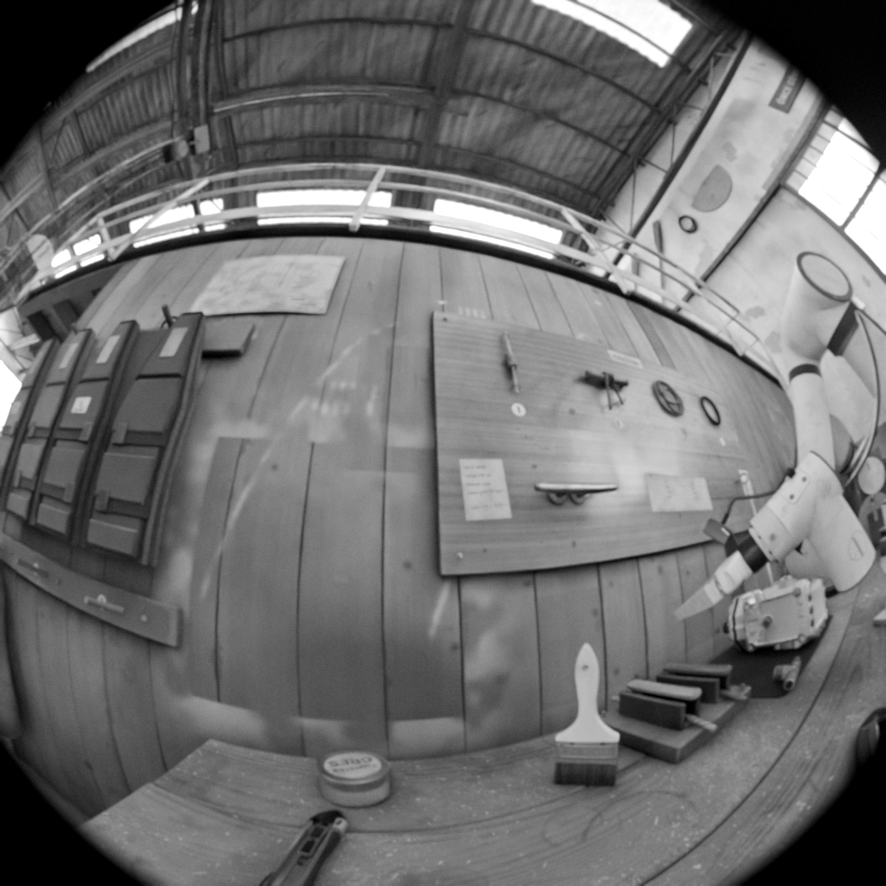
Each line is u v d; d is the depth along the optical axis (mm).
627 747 246
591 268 4858
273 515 466
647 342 980
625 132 2452
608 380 724
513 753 306
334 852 99
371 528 495
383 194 3961
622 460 651
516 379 659
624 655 470
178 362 417
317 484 505
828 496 169
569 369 744
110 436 344
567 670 445
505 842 122
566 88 1988
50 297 549
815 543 183
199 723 271
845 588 124
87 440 317
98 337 485
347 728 341
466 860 101
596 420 686
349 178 3637
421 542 503
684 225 2595
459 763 292
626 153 2761
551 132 2814
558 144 3020
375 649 410
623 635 489
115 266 652
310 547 458
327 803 177
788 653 249
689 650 492
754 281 1847
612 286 1161
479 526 514
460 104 1950
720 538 305
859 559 111
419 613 451
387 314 721
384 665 402
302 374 596
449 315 735
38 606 207
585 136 2743
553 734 346
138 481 330
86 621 263
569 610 497
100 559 329
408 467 557
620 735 267
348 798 182
